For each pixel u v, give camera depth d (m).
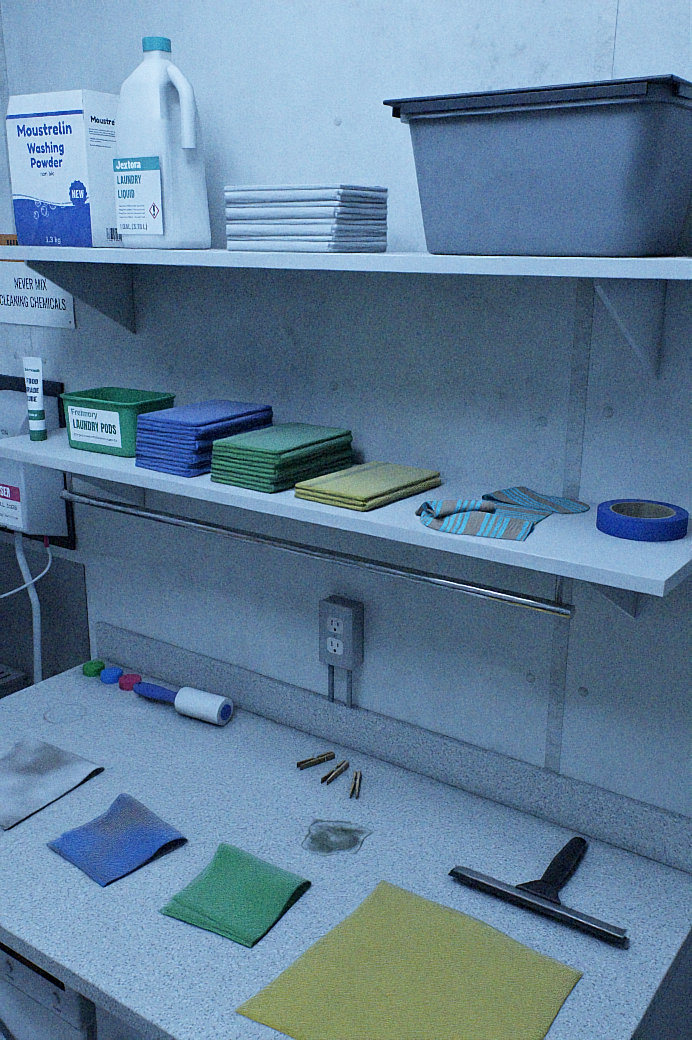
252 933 1.282
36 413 1.766
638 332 1.211
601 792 1.474
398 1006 1.170
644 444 1.333
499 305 1.412
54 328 1.992
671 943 1.280
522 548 1.183
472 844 1.480
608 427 1.357
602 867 1.430
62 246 1.645
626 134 1.025
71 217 1.617
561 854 1.414
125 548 2.017
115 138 1.611
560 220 1.095
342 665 1.691
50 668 2.259
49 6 1.799
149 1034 1.157
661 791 1.434
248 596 1.840
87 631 2.147
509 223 1.130
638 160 1.033
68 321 1.956
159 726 1.827
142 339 1.852
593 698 1.464
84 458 1.645
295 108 1.540
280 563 1.773
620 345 1.322
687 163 1.118
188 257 1.376
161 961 1.240
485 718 1.586
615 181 1.047
